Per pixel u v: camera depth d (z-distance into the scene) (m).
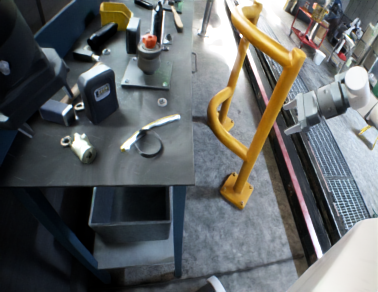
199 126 1.811
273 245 1.558
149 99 0.545
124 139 0.442
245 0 5.375
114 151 0.413
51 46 0.372
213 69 2.418
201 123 1.842
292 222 1.761
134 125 0.476
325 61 5.265
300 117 0.584
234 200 1.557
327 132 2.971
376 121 0.476
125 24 0.642
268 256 1.490
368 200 2.552
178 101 0.599
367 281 0.075
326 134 2.885
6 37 0.089
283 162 1.960
